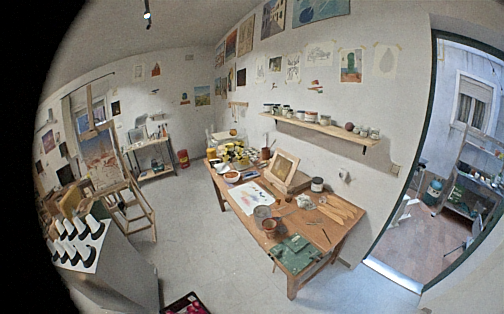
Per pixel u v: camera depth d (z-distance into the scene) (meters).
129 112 1.707
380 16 0.509
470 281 0.322
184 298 0.625
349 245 1.189
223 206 1.869
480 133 1.207
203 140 3.243
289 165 1.139
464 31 0.242
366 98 0.787
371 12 0.530
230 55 1.917
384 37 0.562
